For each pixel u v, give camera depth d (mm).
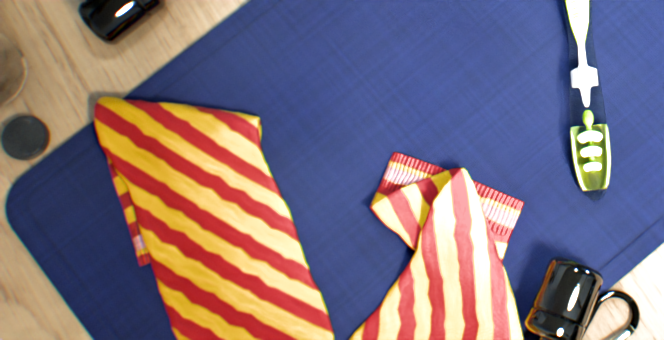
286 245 591
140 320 586
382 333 580
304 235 595
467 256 574
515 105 608
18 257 598
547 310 558
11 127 608
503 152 602
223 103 612
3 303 593
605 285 585
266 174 591
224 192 595
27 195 603
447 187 580
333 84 613
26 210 601
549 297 559
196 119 596
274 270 588
